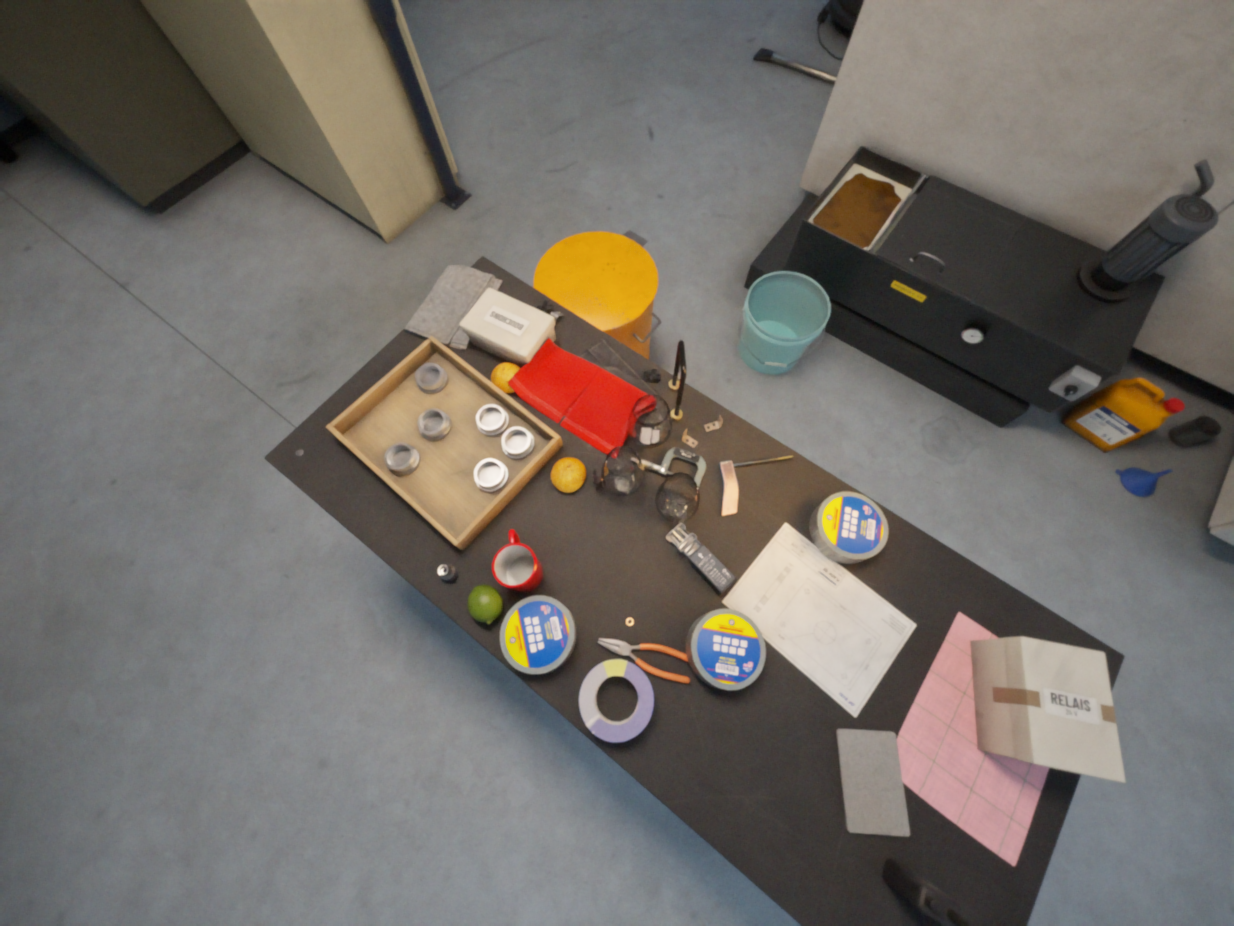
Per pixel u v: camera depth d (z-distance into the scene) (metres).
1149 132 1.519
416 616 1.786
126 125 2.211
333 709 1.681
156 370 2.172
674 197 2.503
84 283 2.348
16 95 2.094
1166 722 1.638
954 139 1.823
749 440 1.123
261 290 2.323
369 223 2.352
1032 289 1.721
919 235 1.814
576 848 1.533
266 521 1.921
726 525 1.053
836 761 0.895
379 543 1.049
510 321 1.153
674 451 1.096
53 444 2.050
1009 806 0.867
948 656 0.954
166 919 1.488
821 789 0.880
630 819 1.558
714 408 1.154
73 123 2.087
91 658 1.751
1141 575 1.807
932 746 0.901
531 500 1.079
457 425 1.141
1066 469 1.955
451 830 1.554
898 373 2.120
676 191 2.517
